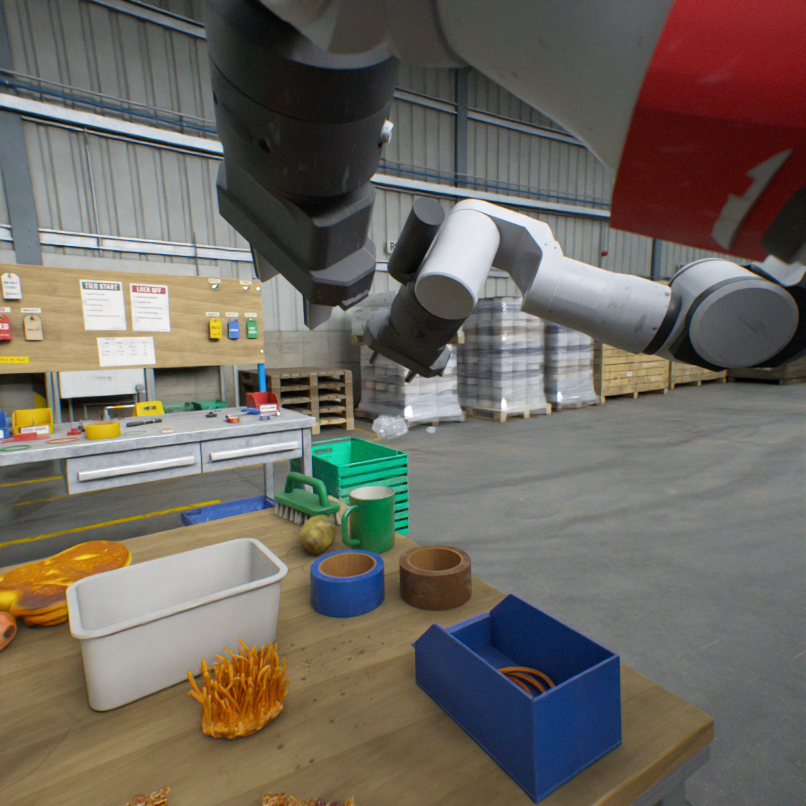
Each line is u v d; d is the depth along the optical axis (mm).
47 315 2352
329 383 6472
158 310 2571
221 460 2226
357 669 621
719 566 2770
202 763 505
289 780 482
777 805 1465
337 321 7843
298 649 662
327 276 335
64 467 2074
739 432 6147
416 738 522
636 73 128
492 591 791
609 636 2145
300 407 6552
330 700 574
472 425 6747
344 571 812
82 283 2407
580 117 149
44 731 560
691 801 1460
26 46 5800
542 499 3787
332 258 334
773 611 2366
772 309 478
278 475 4540
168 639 593
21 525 3577
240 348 2791
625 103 133
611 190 10994
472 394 7516
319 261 329
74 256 6019
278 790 474
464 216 565
